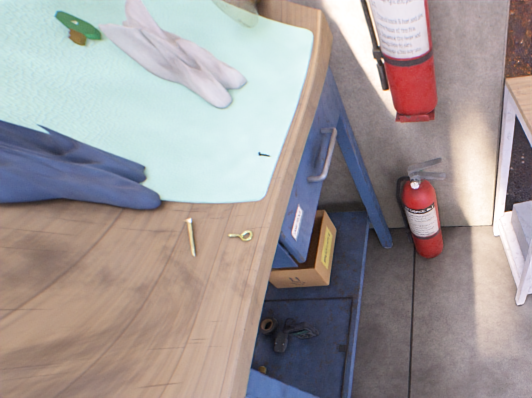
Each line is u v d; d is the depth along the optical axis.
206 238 0.507
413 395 1.272
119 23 0.667
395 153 1.187
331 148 0.730
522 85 0.891
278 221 0.547
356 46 0.845
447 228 1.585
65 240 0.498
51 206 0.519
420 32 0.714
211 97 0.611
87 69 0.621
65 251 0.491
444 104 1.019
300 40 0.714
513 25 2.336
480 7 0.783
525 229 1.276
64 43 0.633
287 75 0.670
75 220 0.512
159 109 0.608
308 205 0.703
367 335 1.370
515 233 1.388
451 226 1.589
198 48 0.624
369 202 1.254
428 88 0.843
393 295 1.443
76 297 0.464
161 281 0.475
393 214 1.490
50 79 0.603
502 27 0.818
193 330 0.444
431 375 1.303
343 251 1.274
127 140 0.575
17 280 0.473
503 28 0.820
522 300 1.367
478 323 1.390
